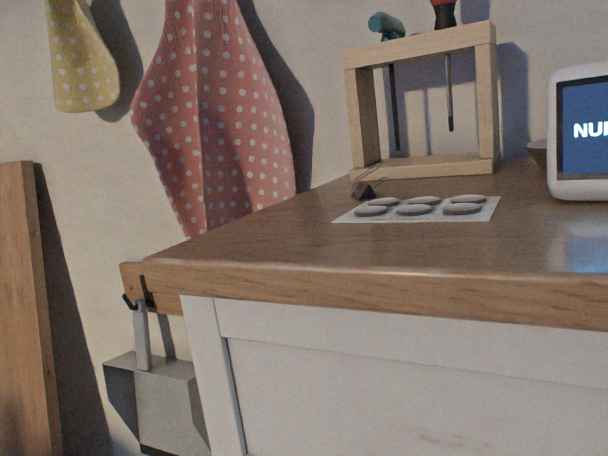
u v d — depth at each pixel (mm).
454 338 225
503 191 355
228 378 310
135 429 989
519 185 370
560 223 250
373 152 541
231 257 270
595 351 197
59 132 908
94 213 922
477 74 437
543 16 487
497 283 194
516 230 248
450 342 227
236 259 264
